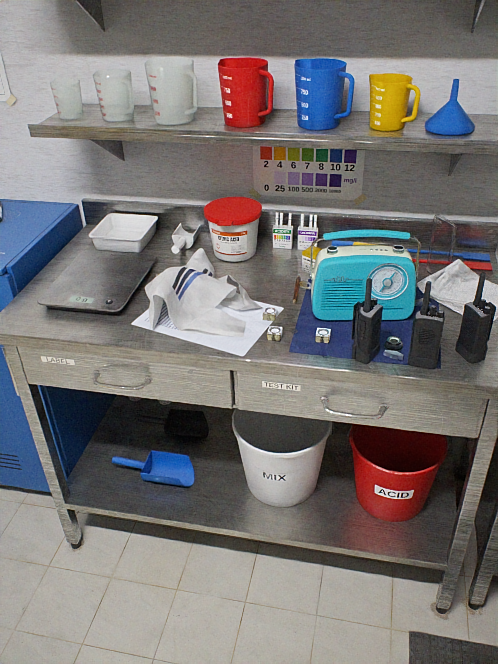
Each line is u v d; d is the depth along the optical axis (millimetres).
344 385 1319
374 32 1452
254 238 1655
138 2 1525
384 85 1350
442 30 1419
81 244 1789
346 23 1453
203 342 1372
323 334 1351
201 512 1772
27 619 1760
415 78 1489
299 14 1464
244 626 1723
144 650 1677
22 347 1460
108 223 1824
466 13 1390
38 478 2023
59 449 1922
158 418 2026
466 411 1289
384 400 1319
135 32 1567
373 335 1264
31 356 1471
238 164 1709
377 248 1364
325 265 1334
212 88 1606
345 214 1711
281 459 1626
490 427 1320
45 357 1462
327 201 1715
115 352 1384
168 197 1813
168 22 1536
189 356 1344
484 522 1755
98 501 1817
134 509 1789
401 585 1810
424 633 1689
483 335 1245
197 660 1650
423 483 1618
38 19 1600
